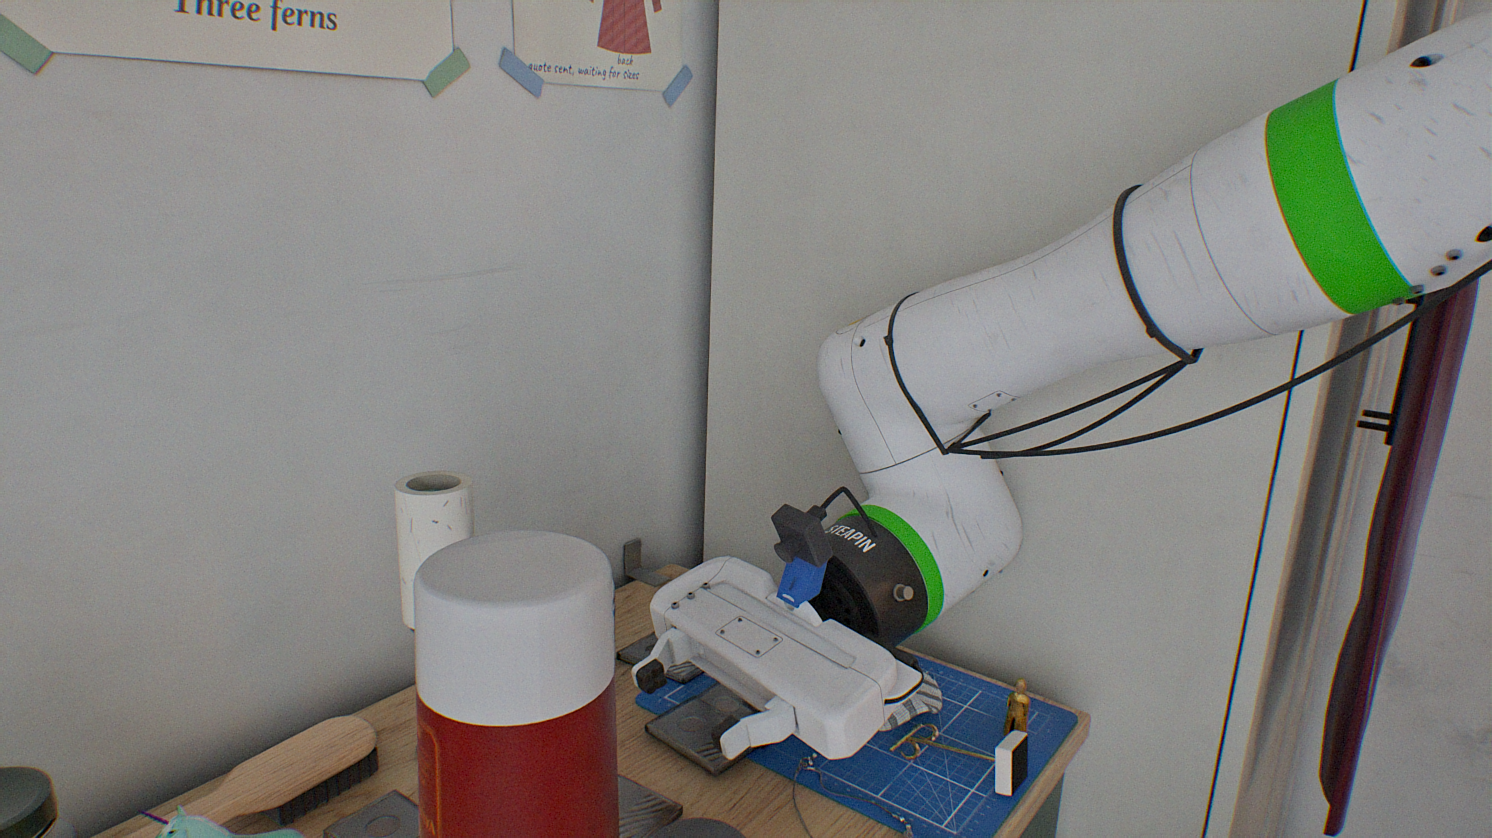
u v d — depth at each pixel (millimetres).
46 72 536
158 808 643
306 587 725
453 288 782
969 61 814
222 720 691
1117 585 825
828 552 660
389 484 767
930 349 678
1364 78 482
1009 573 883
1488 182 437
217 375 643
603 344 934
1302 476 730
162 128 588
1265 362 724
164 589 641
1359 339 1072
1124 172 758
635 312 962
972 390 676
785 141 937
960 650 929
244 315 650
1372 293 499
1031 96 789
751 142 960
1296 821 1766
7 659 575
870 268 908
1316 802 1739
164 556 637
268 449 681
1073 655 861
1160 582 802
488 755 348
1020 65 790
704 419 1088
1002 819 663
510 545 386
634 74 898
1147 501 796
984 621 908
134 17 564
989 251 836
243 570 683
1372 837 1695
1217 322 549
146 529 625
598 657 364
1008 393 674
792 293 966
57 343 565
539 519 909
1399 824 1666
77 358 575
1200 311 547
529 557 375
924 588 691
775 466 1021
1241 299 528
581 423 930
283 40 634
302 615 727
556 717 352
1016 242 820
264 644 707
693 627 677
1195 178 537
